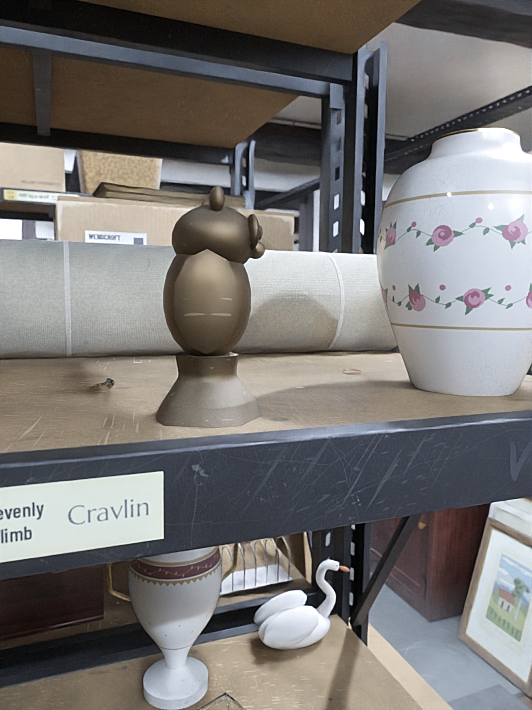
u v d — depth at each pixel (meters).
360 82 0.921
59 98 1.154
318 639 0.913
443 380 0.470
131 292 0.674
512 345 0.446
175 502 0.292
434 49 3.053
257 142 4.221
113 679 0.841
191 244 0.340
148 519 0.286
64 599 0.962
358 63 0.917
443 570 2.890
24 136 1.340
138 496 0.283
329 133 1.013
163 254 0.711
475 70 3.325
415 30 2.840
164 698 0.781
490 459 0.369
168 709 0.781
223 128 1.344
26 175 2.267
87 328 0.667
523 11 2.156
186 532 0.295
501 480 0.374
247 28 0.842
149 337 0.700
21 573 0.267
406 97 3.786
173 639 0.770
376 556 3.353
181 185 6.357
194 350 0.355
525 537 2.545
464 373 0.458
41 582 0.944
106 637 0.947
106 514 0.278
